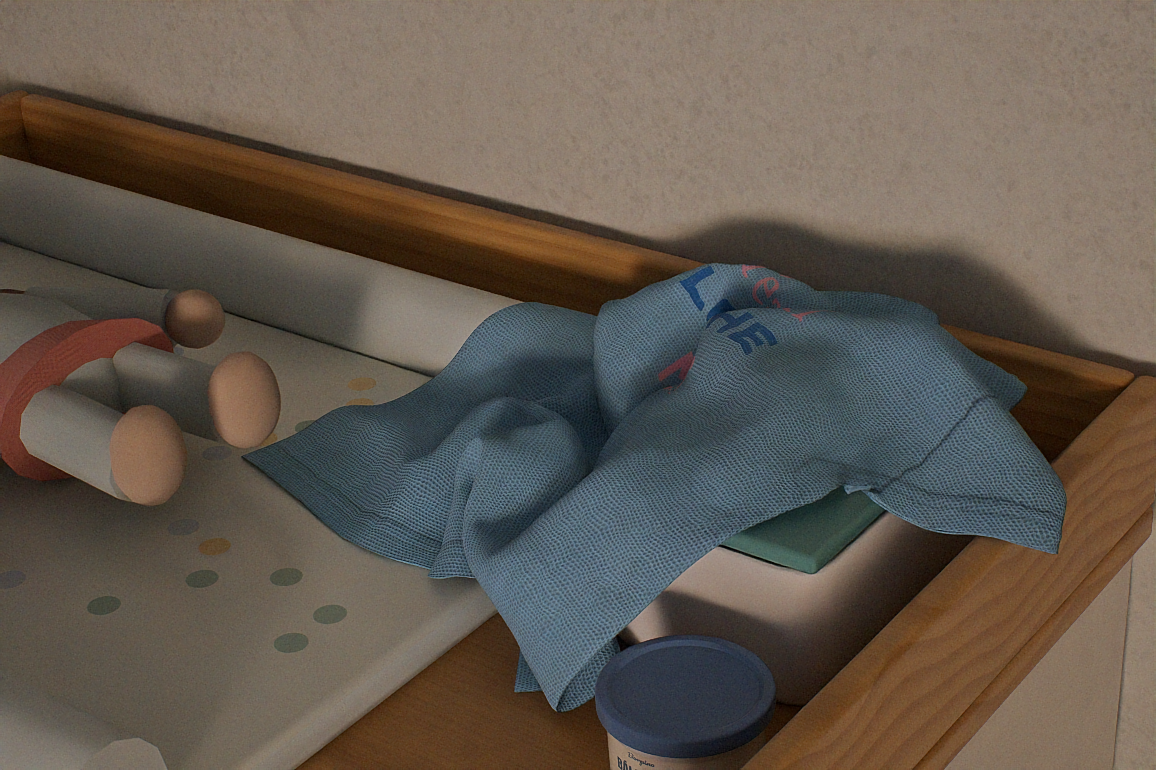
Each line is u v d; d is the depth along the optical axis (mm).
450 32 1263
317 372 1212
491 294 1205
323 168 1351
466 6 1246
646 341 1102
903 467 953
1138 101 1010
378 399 1179
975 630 915
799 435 953
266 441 1142
